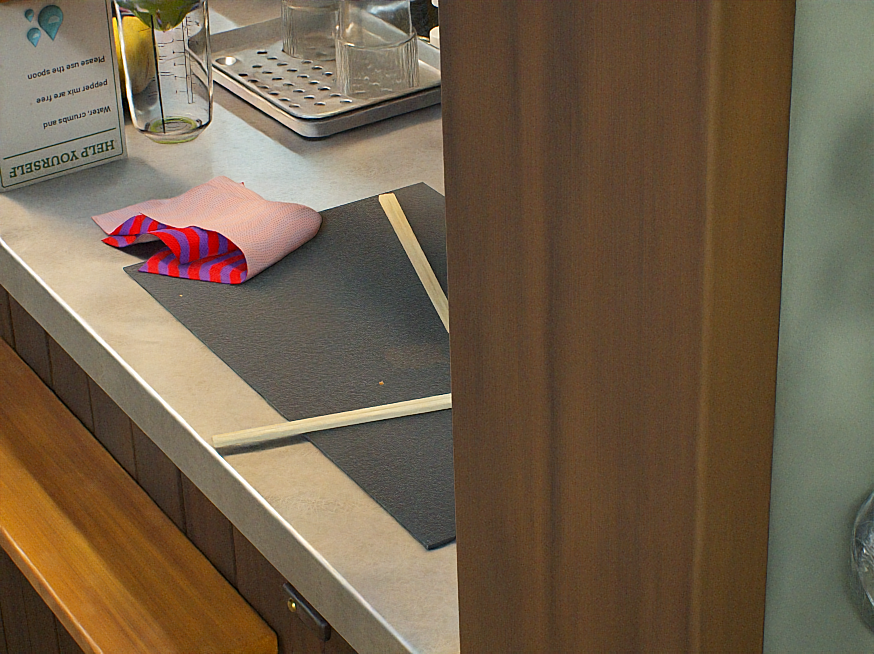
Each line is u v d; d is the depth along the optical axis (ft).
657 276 2.137
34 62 5.059
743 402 2.164
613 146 2.140
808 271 2.215
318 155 5.278
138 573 5.559
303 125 5.341
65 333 4.667
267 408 4.218
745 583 2.280
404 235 4.816
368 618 3.635
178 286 4.669
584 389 2.325
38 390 6.408
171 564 5.590
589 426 2.338
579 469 2.384
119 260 4.808
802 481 2.345
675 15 1.987
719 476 2.190
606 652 2.449
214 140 5.379
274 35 5.912
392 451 4.046
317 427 4.113
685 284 2.098
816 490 2.364
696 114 2.002
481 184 2.396
